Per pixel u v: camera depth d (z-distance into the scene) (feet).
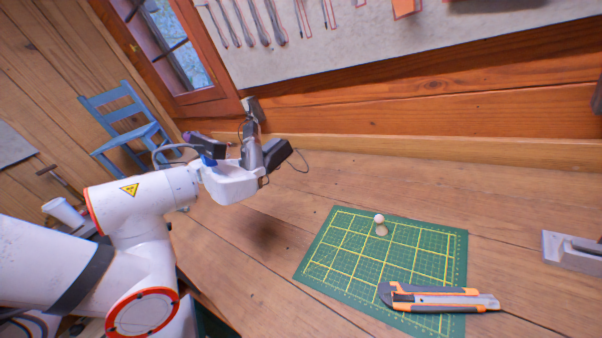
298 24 1.823
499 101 1.537
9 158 3.750
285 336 1.236
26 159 3.956
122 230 1.102
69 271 0.779
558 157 1.481
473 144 1.742
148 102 5.257
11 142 3.748
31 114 3.944
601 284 0.992
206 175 1.414
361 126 2.350
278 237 1.866
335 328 1.189
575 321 0.927
